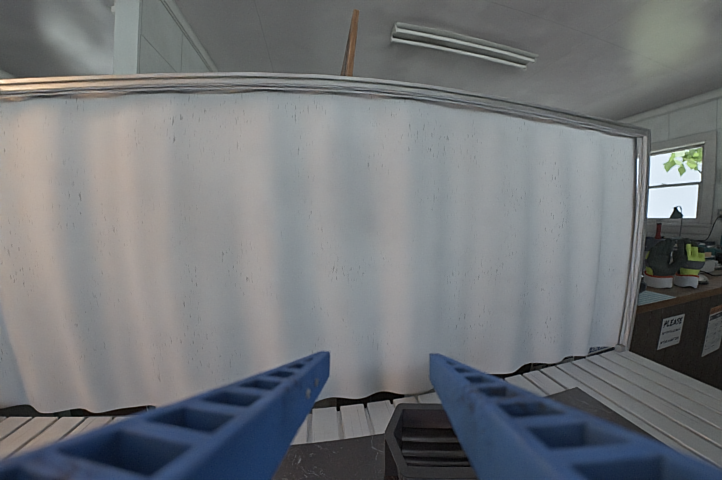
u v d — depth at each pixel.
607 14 1.292
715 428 0.325
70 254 0.373
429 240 0.486
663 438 0.327
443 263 0.510
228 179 0.419
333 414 0.451
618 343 0.619
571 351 0.604
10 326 0.367
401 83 0.414
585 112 2.707
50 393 0.385
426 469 0.260
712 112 1.934
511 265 0.531
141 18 1.016
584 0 1.220
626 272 0.599
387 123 0.456
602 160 0.556
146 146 0.380
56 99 0.345
